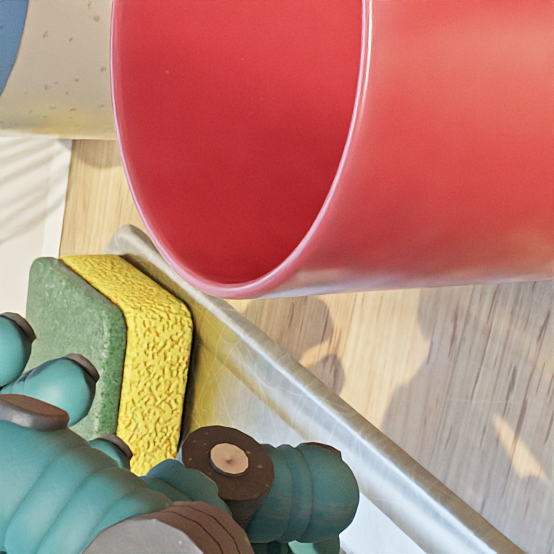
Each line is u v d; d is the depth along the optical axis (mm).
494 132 185
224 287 204
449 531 305
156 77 239
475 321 299
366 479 332
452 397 307
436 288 310
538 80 186
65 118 313
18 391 215
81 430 409
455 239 197
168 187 233
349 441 338
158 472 150
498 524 296
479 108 181
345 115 261
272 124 251
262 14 248
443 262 203
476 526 299
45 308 430
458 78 178
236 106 248
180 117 241
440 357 310
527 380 286
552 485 281
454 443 308
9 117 306
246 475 153
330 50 259
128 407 404
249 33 248
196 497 147
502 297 291
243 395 386
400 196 182
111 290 412
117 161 458
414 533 318
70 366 215
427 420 316
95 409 399
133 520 116
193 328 409
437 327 311
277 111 253
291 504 155
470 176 187
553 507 281
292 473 157
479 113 182
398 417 326
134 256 441
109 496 119
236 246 228
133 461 412
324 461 160
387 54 170
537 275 225
